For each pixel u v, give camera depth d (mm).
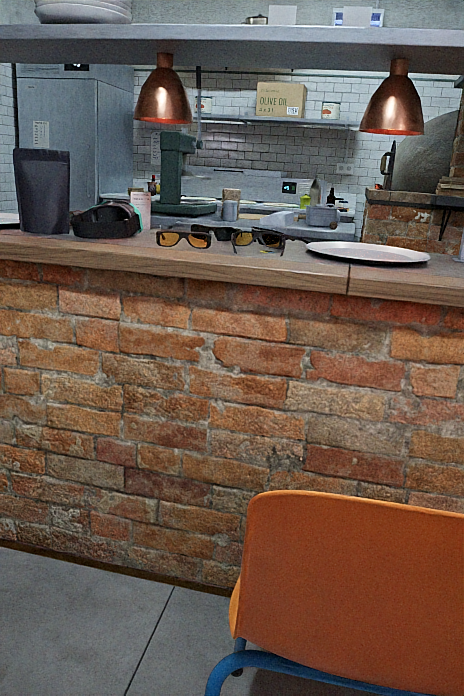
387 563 656
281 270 1197
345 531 646
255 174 4625
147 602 1484
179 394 1404
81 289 1374
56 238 1441
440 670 749
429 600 676
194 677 1269
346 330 1256
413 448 1305
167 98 1371
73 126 4438
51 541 1655
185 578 1585
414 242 3222
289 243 1648
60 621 1400
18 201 1516
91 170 4515
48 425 1522
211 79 4875
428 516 605
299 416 1349
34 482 1594
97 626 1393
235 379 1353
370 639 745
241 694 1233
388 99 1263
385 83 1281
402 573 659
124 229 1499
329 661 796
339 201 4228
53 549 1660
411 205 3153
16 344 1471
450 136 3349
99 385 1450
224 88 4875
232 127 4959
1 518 1663
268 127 4891
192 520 1507
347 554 665
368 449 1332
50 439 1531
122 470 1512
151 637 1374
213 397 1387
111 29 1257
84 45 1345
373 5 4433
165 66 1388
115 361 1412
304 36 1174
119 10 1334
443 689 775
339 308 1245
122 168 5014
